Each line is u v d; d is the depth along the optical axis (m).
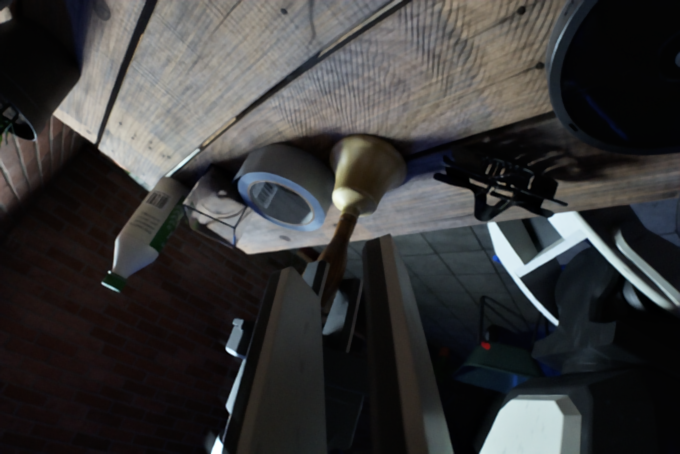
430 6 0.169
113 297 1.748
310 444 0.067
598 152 0.205
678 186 0.198
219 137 0.357
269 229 0.531
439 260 2.017
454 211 0.325
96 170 1.756
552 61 0.150
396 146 0.277
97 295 1.688
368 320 0.062
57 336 1.517
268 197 0.390
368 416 3.272
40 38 0.276
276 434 0.057
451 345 3.684
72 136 1.305
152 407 1.808
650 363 0.244
